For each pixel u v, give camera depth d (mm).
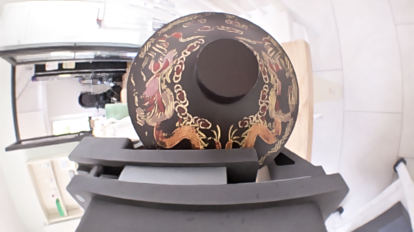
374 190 549
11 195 1278
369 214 424
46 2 1246
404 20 362
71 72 2395
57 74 2227
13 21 1009
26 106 2862
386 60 480
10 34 1019
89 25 1692
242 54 53
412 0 296
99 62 2722
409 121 422
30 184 1383
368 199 569
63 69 2291
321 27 694
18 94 2516
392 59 456
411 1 302
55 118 3960
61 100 4022
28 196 1470
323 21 678
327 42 689
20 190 1395
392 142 491
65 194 1853
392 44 441
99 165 67
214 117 61
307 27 588
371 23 495
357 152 630
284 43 180
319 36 714
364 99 591
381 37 475
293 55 174
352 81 627
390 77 478
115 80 3463
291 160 89
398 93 457
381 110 530
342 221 524
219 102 59
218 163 59
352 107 642
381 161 532
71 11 1500
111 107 624
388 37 448
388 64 476
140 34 2222
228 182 65
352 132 649
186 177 57
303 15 752
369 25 505
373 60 529
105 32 1845
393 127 486
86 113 4624
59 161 1767
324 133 764
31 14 1151
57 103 3942
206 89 53
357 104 621
